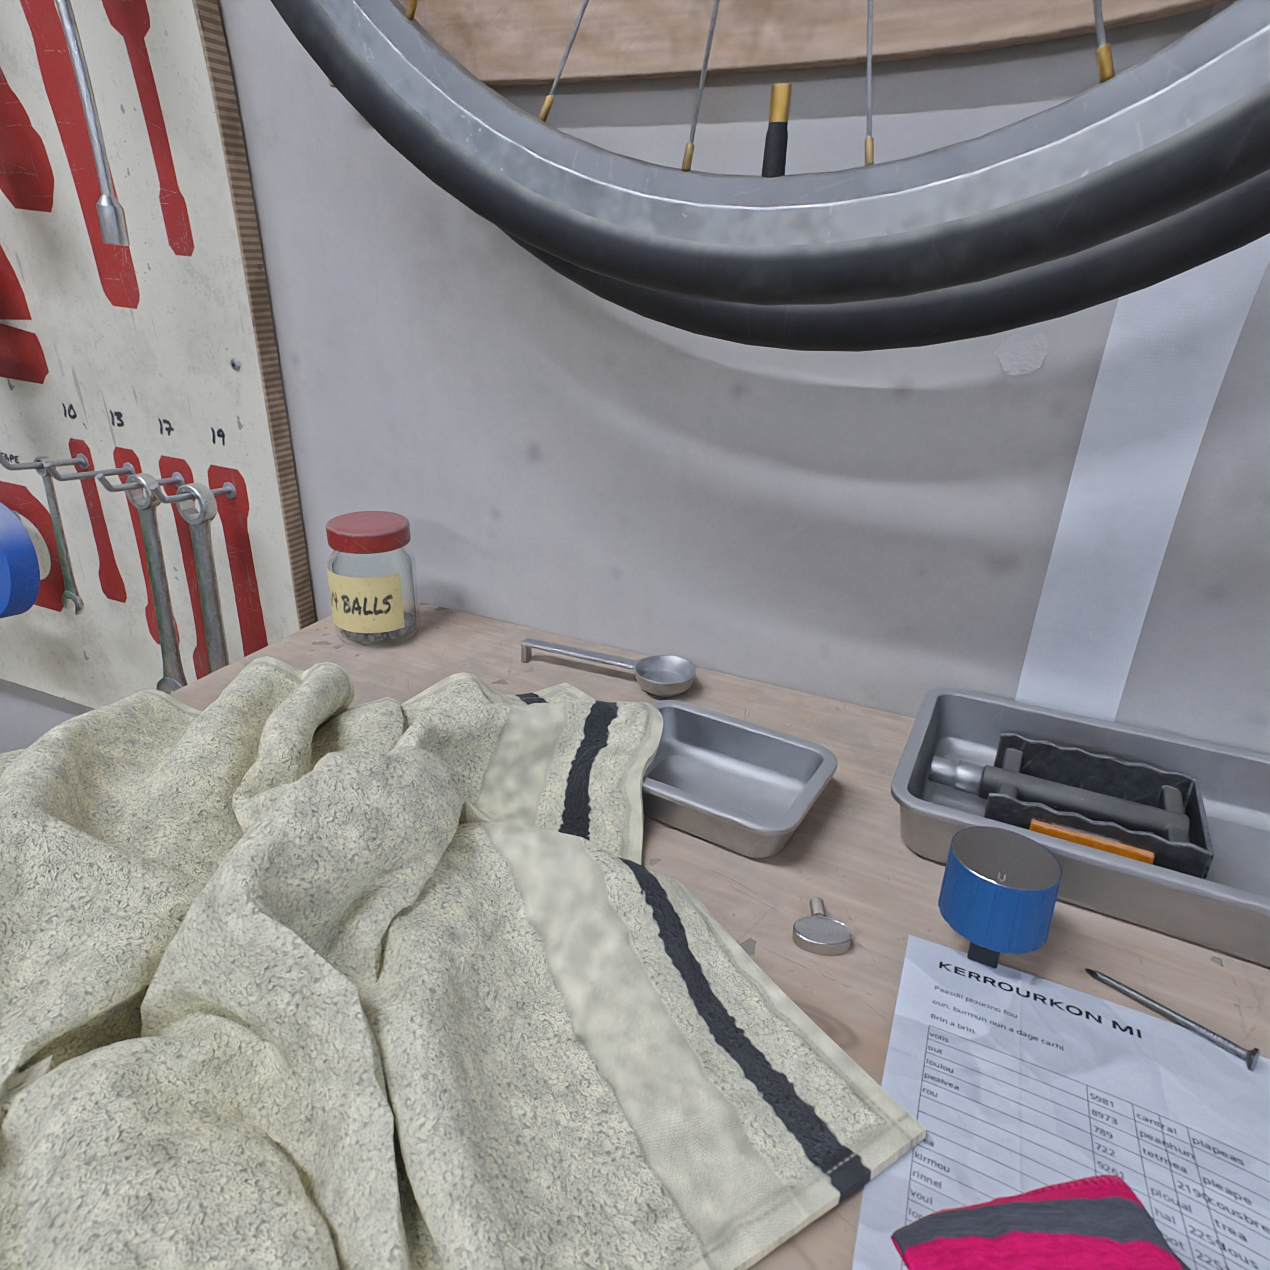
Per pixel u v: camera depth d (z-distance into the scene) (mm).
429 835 343
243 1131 273
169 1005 313
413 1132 257
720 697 569
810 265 363
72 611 892
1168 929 386
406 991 293
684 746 503
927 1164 294
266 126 612
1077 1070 327
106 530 820
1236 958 382
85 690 935
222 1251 236
